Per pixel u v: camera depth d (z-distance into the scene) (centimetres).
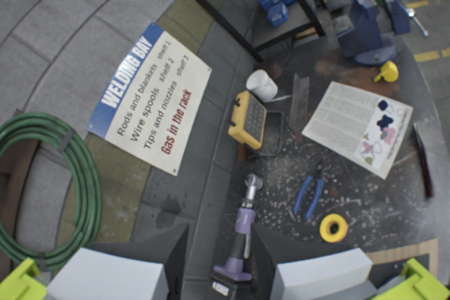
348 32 45.5
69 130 31.3
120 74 48.5
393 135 37.8
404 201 30.5
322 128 55.2
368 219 35.6
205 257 61.6
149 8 56.8
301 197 50.1
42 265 21.6
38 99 31.3
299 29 76.3
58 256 25.1
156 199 53.1
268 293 6.8
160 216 52.9
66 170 36.1
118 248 6.7
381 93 43.8
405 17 31.2
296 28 76.4
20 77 26.8
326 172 48.9
